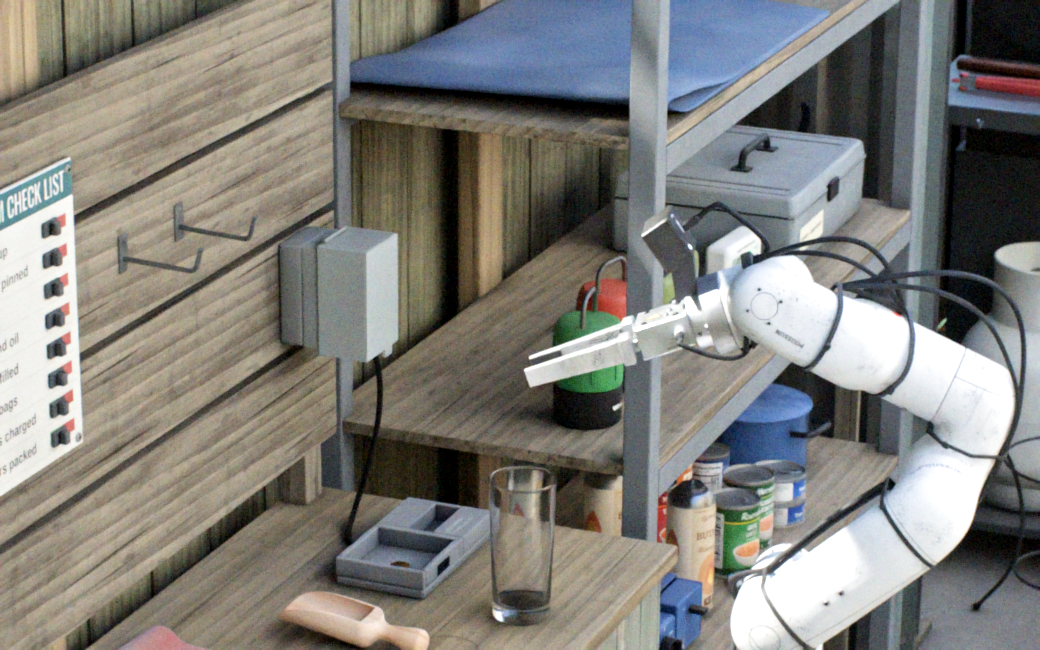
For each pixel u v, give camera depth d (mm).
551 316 4118
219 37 3249
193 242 3255
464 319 4103
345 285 3427
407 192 4076
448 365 3928
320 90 3525
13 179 2891
